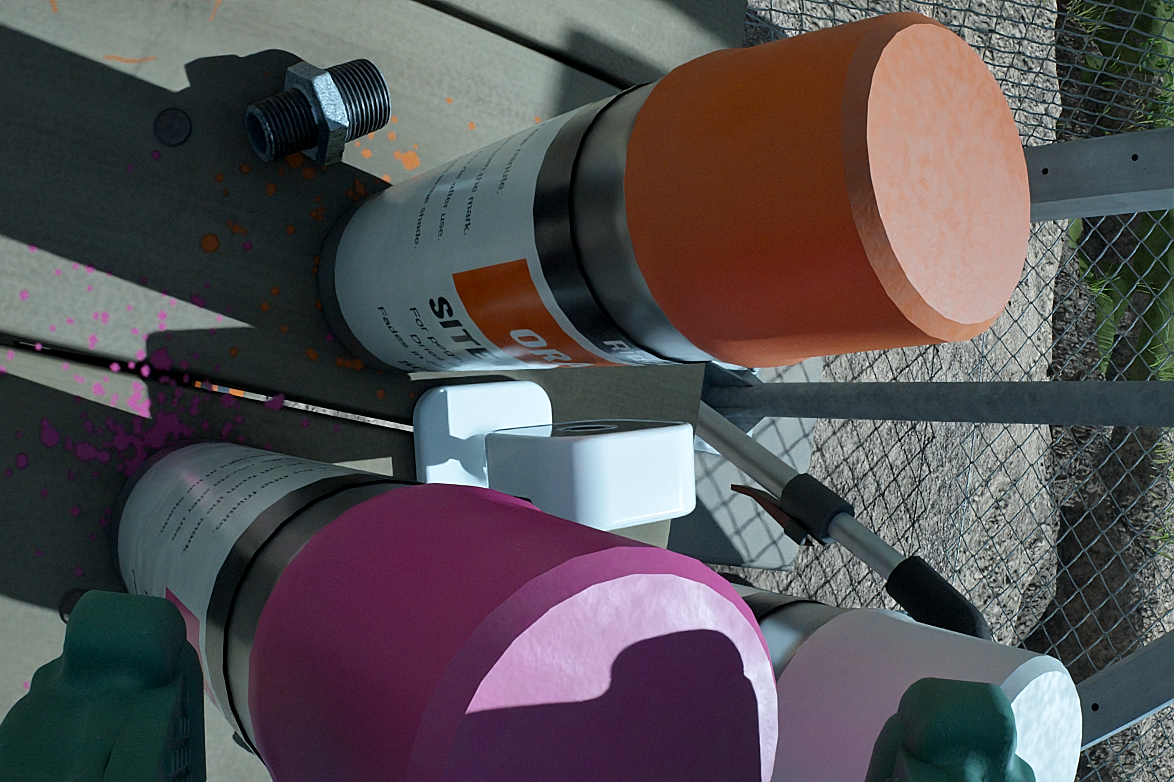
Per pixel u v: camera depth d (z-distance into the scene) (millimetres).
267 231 312
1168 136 1431
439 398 341
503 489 294
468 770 102
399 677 109
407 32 341
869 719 187
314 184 321
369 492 164
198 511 202
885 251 146
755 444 699
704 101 170
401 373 338
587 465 272
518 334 236
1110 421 897
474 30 358
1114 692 1348
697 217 169
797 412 1262
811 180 148
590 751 112
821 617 222
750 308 172
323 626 127
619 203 184
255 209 309
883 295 150
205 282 299
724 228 165
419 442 339
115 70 277
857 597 1705
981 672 181
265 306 311
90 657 100
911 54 151
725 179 163
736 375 1348
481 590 112
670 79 183
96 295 277
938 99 155
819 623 219
